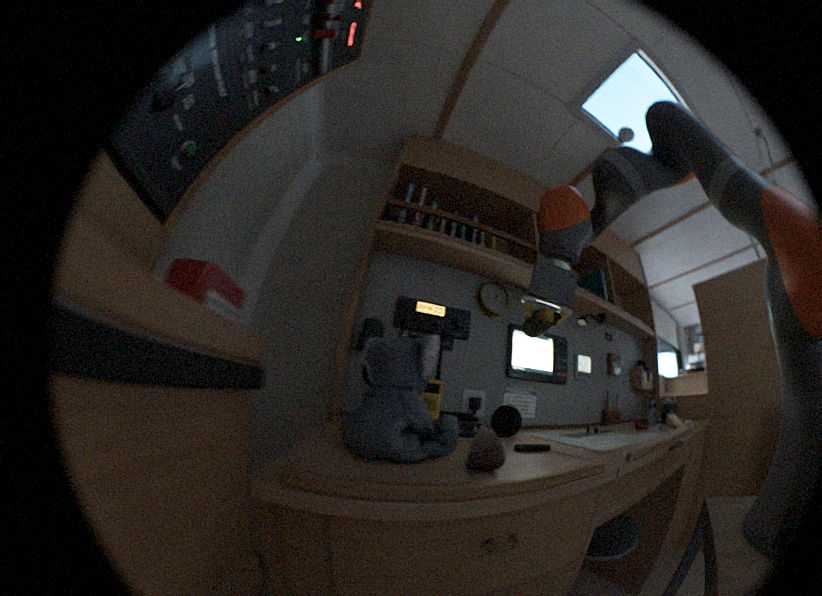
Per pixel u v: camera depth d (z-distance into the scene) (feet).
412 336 2.256
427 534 0.589
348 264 2.614
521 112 1.817
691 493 1.622
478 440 0.886
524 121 1.954
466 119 2.092
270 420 2.025
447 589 0.553
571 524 0.767
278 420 2.060
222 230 1.334
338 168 2.780
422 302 2.319
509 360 2.524
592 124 1.611
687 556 0.419
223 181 1.028
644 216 2.828
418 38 0.826
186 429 0.202
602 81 0.888
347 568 0.478
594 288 3.339
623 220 3.182
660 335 5.246
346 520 0.525
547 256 1.477
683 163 0.578
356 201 2.785
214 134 0.311
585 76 0.936
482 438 0.891
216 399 0.306
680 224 2.483
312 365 2.301
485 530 0.648
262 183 1.647
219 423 0.311
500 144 2.449
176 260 0.229
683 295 4.649
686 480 1.463
